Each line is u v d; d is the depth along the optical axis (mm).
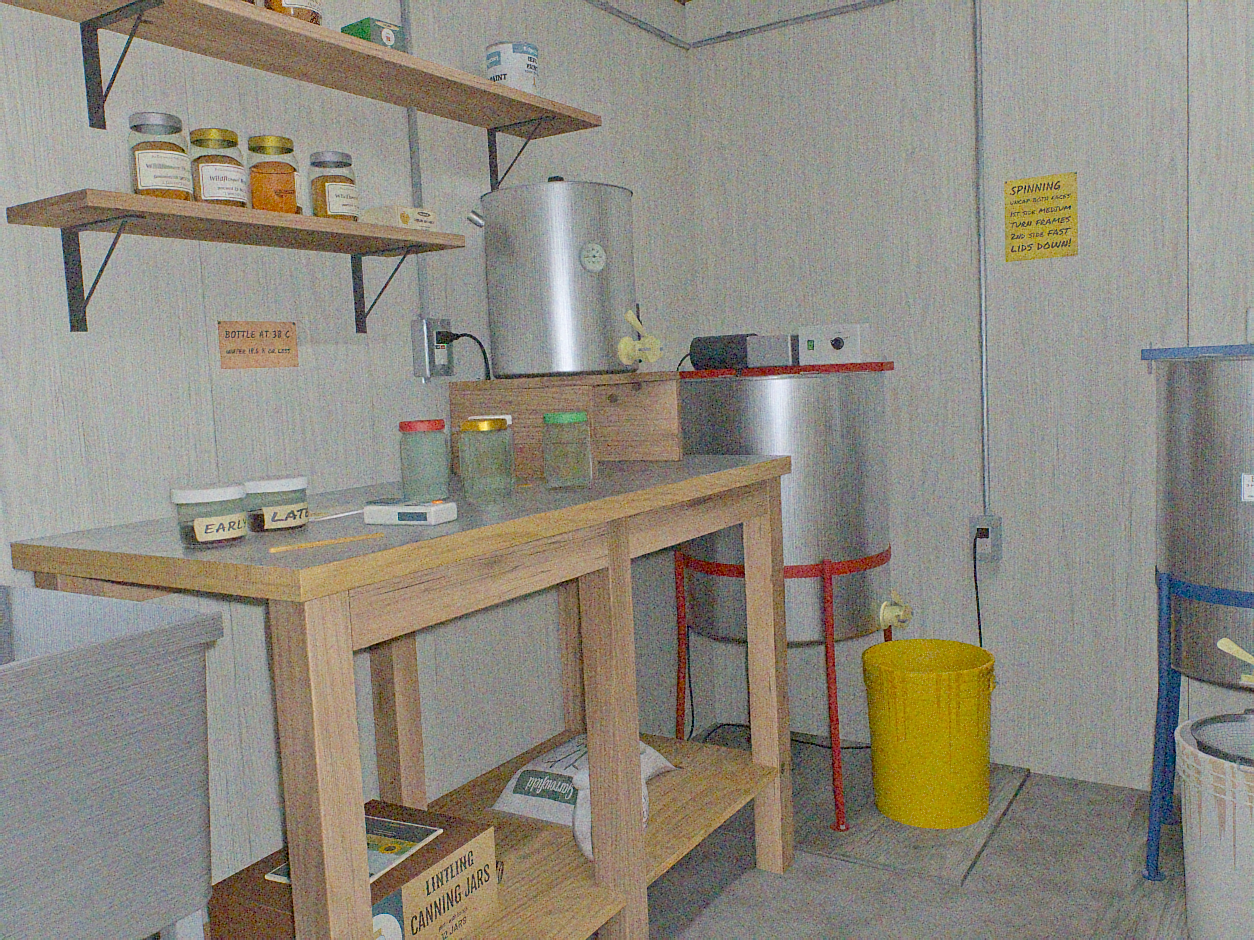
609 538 1653
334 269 1922
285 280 1829
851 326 2440
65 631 1240
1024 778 2628
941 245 2691
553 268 1964
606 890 1720
